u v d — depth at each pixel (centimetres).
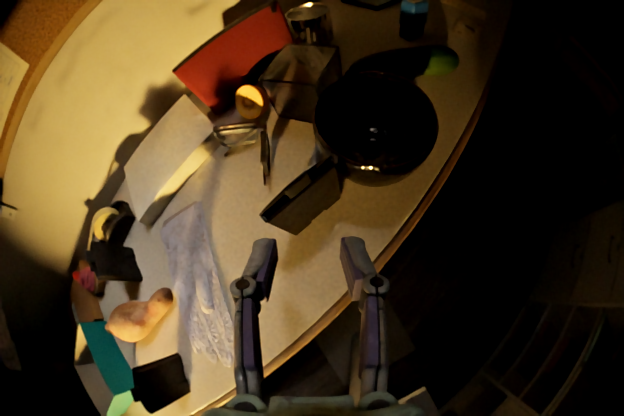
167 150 28.9
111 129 27.4
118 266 23.1
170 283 25.3
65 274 28.8
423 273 95.4
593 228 31.1
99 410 13.5
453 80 24.3
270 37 26.4
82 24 10.4
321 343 95.5
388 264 101.4
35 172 15.5
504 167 96.6
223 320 21.9
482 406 44.4
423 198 21.2
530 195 86.2
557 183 78.9
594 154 37.6
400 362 83.4
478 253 89.5
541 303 51.9
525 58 109.8
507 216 89.0
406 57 22.5
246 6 30.4
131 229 30.5
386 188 22.5
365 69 24.8
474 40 25.7
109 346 22.4
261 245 10.7
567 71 85.5
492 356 60.4
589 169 47.0
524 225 83.5
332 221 22.8
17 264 13.1
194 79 24.6
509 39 121.1
